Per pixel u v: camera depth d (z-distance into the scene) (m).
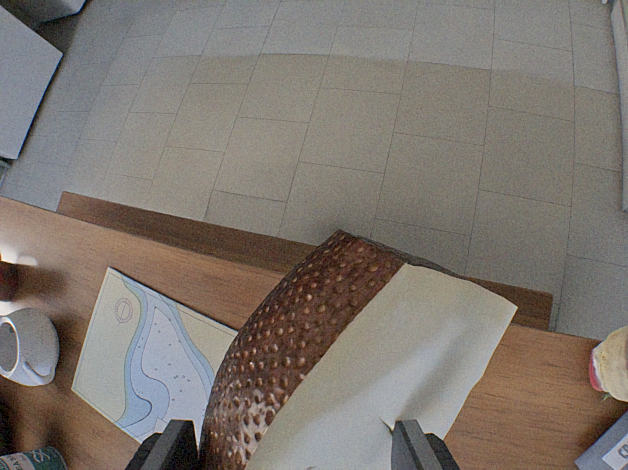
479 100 1.220
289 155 1.355
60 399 0.519
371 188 1.248
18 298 0.595
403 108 1.285
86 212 0.972
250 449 0.084
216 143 1.454
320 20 1.474
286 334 0.095
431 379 0.119
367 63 1.365
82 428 0.496
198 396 0.455
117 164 1.581
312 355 0.086
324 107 1.365
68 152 1.710
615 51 1.121
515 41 1.234
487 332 0.132
